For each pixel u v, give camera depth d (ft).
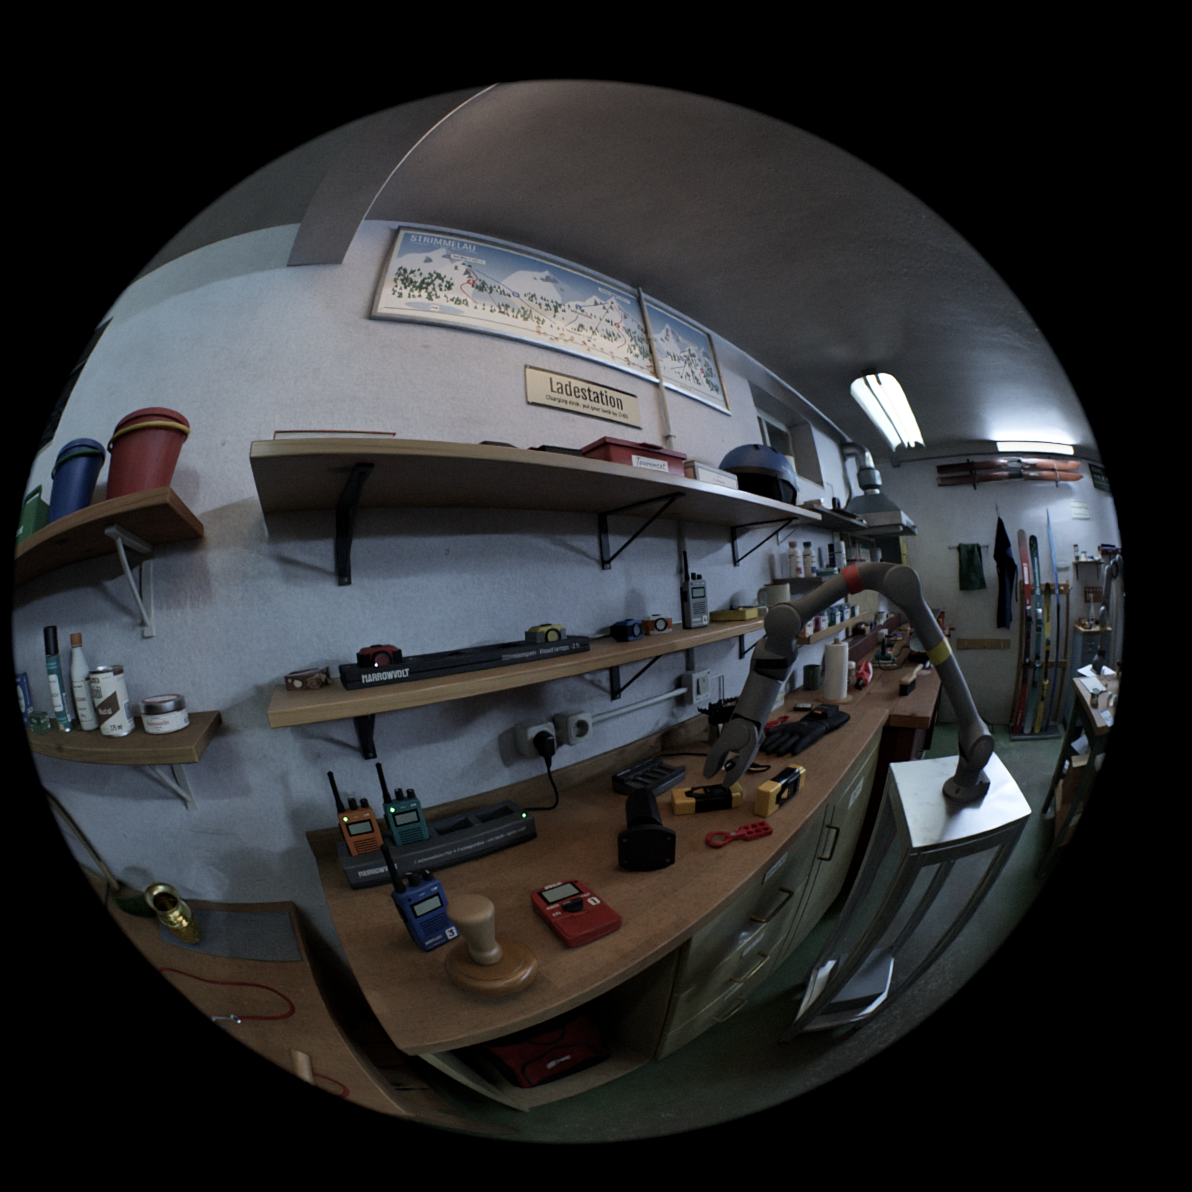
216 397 1.433
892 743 3.384
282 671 1.791
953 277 1.088
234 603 1.635
